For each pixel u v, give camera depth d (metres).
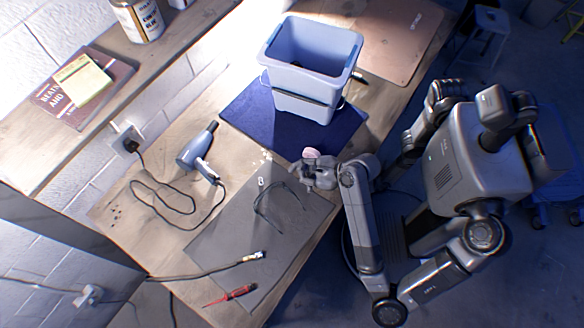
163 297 1.903
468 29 2.846
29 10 0.690
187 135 1.364
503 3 3.153
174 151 1.330
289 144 1.339
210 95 1.458
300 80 1.147
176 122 1.394
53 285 1.246
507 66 2.745
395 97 1.454
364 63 1.541
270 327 1.834
